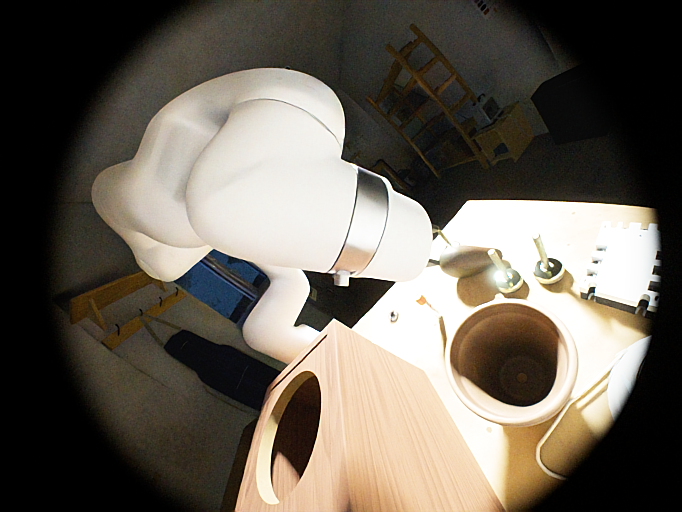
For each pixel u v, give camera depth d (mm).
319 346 191
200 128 92
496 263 214
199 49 735
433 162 3016
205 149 63
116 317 581
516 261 244
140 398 457
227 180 62
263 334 250
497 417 95
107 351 466
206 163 61
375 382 152
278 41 1158
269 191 68
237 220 66
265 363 1034
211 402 662
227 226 66
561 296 163
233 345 1014
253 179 66
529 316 133
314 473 79
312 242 83
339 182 81
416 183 3226
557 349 104
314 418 221
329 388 125
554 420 104
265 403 195
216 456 495
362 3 1171
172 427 469
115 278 686
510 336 162
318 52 1678
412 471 86
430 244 123
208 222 64
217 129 96
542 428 107
